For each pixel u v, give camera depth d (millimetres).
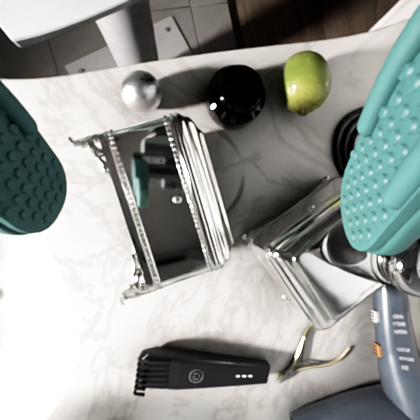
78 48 1075
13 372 415
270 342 326
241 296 318
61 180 89
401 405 297
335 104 325
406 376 295
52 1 346
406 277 144
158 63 294
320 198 264
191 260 205
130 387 304
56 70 1067
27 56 1053
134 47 655
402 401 296
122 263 297
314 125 322
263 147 314
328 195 257
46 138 281
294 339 330
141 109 267
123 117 291
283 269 228
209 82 302
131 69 290
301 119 319
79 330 294
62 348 414
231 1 1150
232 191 311
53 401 331
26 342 428
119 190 194
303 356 333
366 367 347
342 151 324
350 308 232
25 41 347
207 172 210
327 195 259
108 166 193
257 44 1178
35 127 73
